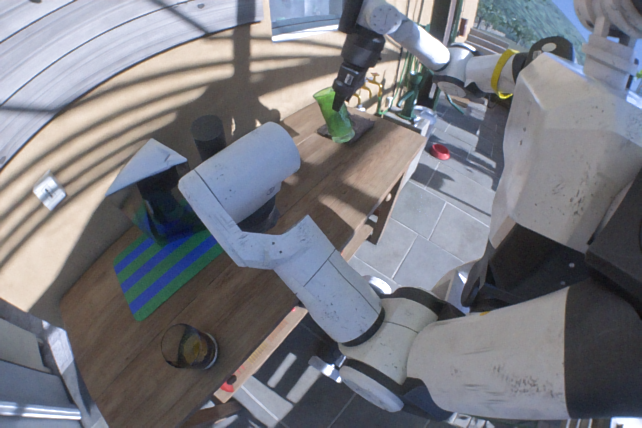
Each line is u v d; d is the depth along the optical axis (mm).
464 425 832
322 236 229
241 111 812
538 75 145
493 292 301
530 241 175
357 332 214
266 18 634
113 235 609
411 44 396
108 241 599
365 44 391
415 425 886
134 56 391
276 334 1078
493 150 2338
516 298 275
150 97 510
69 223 453
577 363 50
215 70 627
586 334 53
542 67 145
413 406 157
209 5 451
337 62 1083
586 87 74
